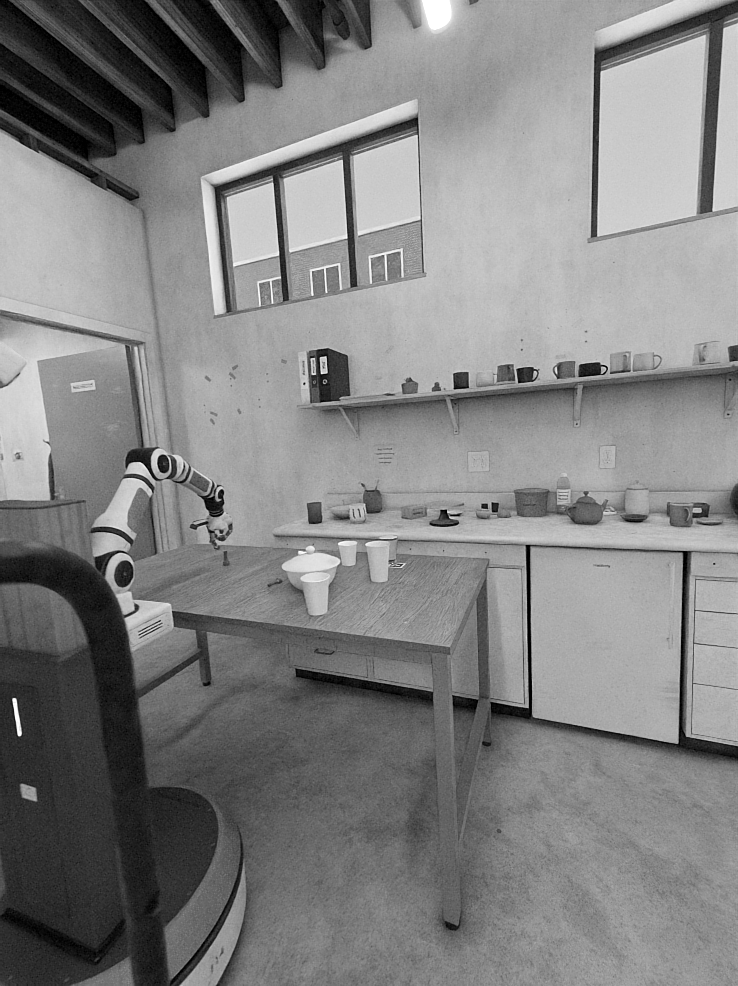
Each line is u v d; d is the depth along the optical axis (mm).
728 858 1325
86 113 2881
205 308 2976
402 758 1787
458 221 2304
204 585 1631
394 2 2280
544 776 1658
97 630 348
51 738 889
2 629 923
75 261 2619
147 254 3089
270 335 2816
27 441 3867
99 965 917
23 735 917
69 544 888
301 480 2878
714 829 1418
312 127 2528
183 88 2568
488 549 1863
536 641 1878
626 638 1745
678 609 1664
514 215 2203
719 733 1649
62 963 926
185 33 2229
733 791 1556
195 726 2072
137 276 3011
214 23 2425
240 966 1119
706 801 1520
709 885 1252
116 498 1167
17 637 909
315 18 2353
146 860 385
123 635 363
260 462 2980
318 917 1218
